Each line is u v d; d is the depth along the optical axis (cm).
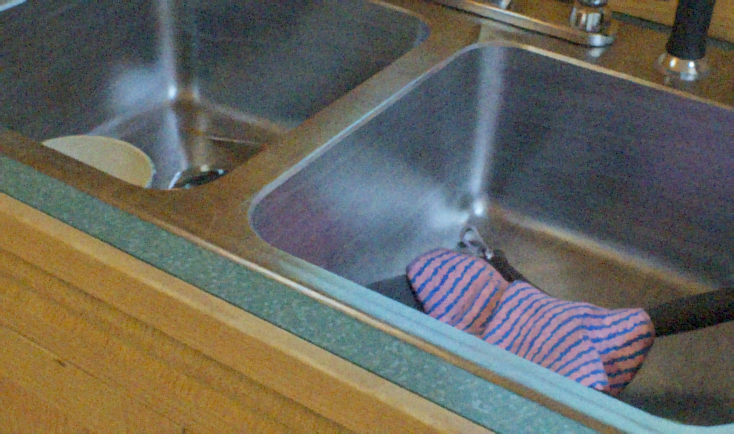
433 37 100.4
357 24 109.6
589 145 100.3
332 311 67.3
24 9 105.5
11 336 93.2
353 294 68.3
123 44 118.6
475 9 104.5
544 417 60.2
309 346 64.5
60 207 75.9
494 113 103.8
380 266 97.5
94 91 117.1
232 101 124.5
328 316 66.9
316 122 86.5
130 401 86.5
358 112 88.1
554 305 88.1
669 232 99.4
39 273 85.9
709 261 98.4
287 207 81.2
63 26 110.5
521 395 61.6
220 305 67.4
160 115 124.3
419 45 98.9
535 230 106.7
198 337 69.0
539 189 105.7
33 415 99.1
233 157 117.7
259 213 77.8
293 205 81.8
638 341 87.1
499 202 108.6
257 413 78.0
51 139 113.8
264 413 76.6
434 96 96.4
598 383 80.1
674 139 95.1
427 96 95.3
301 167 81.2
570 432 59.3
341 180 86.9
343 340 65.1
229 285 69.2
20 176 79.0
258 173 79.9
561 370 81.7
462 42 99.7
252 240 72.9
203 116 124.7
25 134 110.6
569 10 100.6
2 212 75.7
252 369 67.2
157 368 82.7
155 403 84.4
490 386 62.2
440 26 102.5
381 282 92.7
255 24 117.6
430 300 93.3
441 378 62.6
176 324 69.7
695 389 89.5
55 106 112.9
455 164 104.7
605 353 86.8
